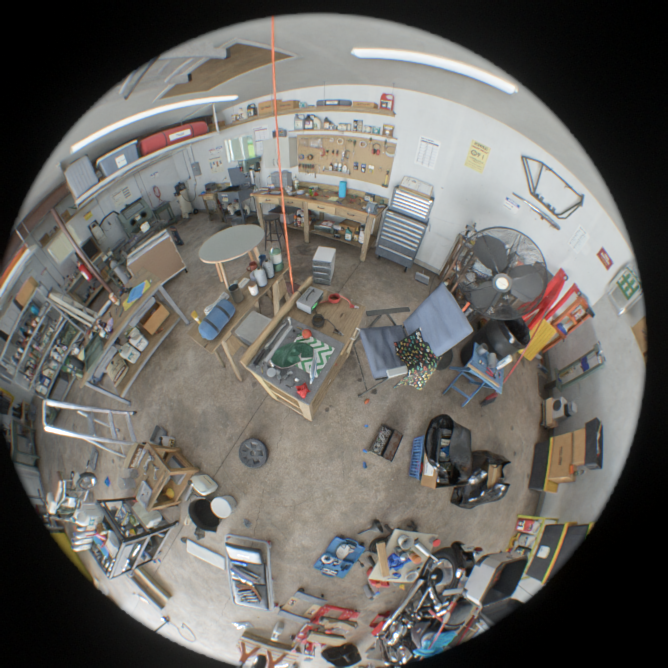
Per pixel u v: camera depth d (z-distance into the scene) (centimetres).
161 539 86.4
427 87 59.5
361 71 60.3
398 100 101.7
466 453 115.3
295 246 323.8
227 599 67.1
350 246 326.7
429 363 142.6
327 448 168.3
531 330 188.9
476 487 109.6
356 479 152.7
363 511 135.7
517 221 140.9
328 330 133.0
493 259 91.4
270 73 63.6
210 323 129.2
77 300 224.1
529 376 198.4
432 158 153.9
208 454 158.1
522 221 134.8
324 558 108.6
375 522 121.1
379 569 82.1
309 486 149.4
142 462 102.5
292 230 356.2
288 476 153.7
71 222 137.5
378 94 103.6
